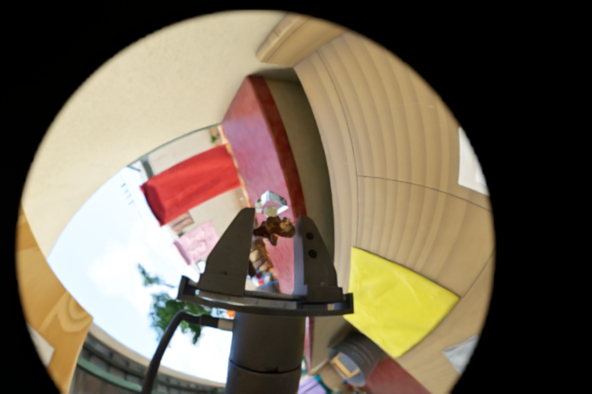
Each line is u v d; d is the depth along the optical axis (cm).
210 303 8.9
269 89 12.6
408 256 10.3
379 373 112.3
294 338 7.1
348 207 17.0
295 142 18.9
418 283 9.2
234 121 20.8
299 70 7.2
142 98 6.2
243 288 9.0
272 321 7.3
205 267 10.2
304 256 11.1
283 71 9.3
